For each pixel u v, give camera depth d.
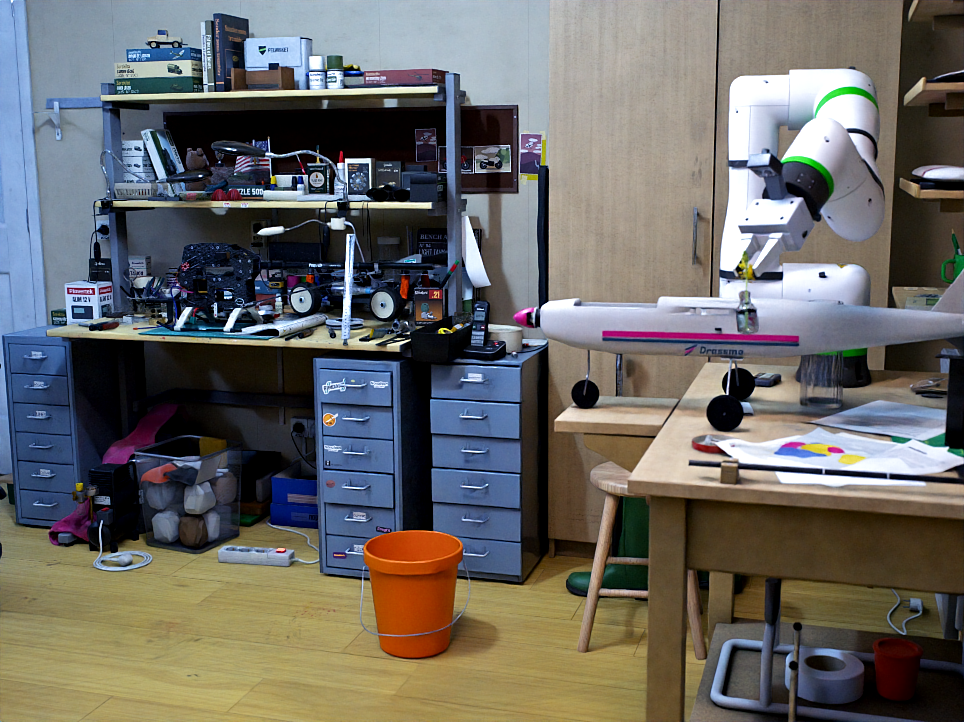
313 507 4.111
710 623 2.794
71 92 4.445
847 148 2.014
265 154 3.657
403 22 4.018
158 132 4.171
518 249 4.029
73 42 4.408
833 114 2.293
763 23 3.327
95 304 4.082
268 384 4.401
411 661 3.032
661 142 3.460
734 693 2.422
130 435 4.148
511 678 2.929
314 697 2.834
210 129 4.289
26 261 4.632
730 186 2.504
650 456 1.913
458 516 3.565
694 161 3.439
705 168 3.433
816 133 2.014
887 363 3.732
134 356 4.338
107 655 3.084
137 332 3.705
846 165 2.016
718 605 2.780
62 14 4.402
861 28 3.253
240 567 3.739
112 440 4.228
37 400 4.056
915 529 1.718
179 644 3.150
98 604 3.437
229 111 4.251
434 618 3.029
